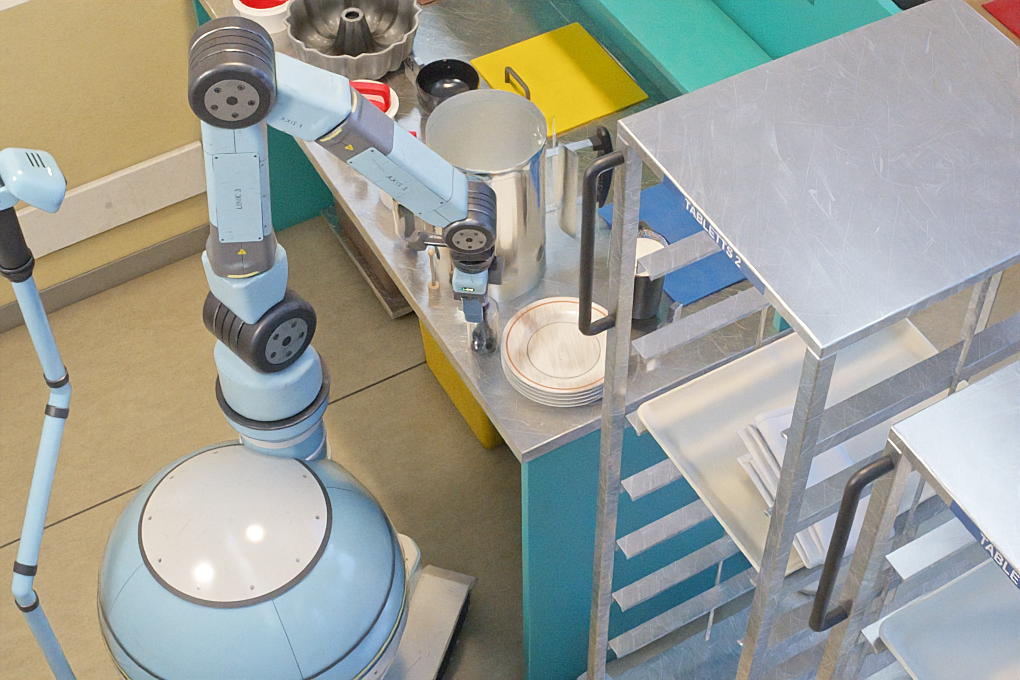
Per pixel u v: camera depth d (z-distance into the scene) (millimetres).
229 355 2451
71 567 3308
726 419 2271
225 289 2304
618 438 2316
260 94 2004
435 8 3155
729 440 2247
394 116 2946
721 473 2211
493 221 2288
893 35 1958
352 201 2803
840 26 2371
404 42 2940
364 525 2580
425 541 3351
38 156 2032
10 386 3625
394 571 2607
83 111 3416
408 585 2678
